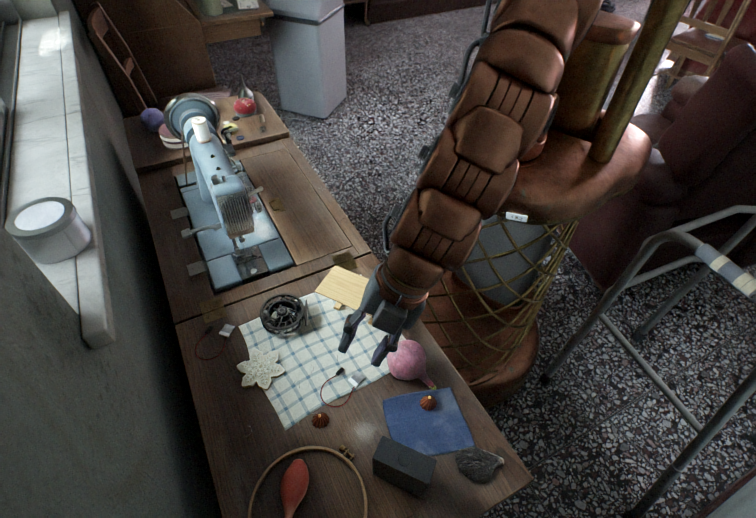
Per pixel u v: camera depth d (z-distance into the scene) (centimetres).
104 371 55.7
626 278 111.9
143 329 86.1
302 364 80.8
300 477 63.6
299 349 83.0
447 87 326.8
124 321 74.3
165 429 74.6
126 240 102.8
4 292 38.4
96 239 63.5
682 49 281.4
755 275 200.5
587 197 90.2
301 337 84.9
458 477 67.9
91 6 175.3
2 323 36.2
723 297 191.1
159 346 95.1
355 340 84.6
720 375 164.7
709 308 186.7
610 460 142.5
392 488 66.6
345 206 228.9
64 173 73.9
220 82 325.4
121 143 163.7
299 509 64.4
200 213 108.4
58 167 75.1
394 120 291.5
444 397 76.8
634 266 108.4
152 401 73.0
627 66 83.2
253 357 80.3
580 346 172.3
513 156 41.5
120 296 77.9
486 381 139.4
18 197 69.3
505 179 41.7
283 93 286.3
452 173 41.9
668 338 175.7
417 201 44.4
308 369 80.1
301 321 84.0
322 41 255.4
